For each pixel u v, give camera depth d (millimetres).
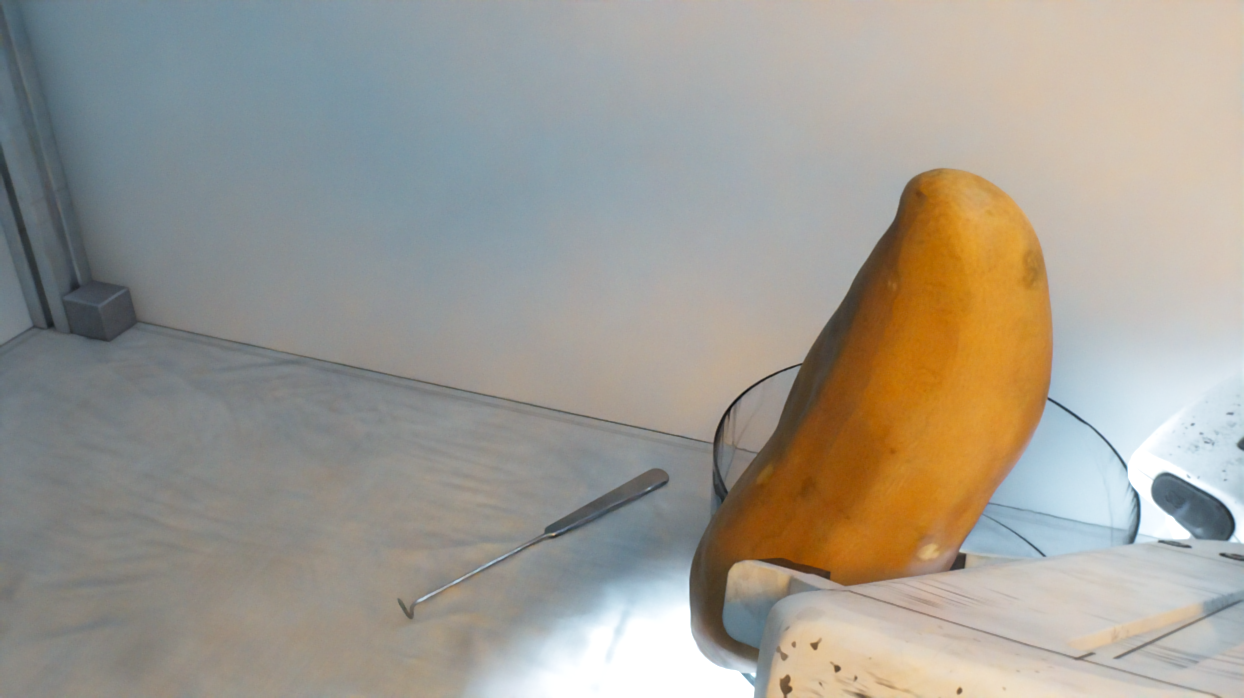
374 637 647
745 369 774
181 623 655
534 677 622
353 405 855
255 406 852
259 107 806
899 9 621
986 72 622
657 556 710
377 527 731
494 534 726
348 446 809
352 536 723
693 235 736
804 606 172
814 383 251
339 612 664
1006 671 149
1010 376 222
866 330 229
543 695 611
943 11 614
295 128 804
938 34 621
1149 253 641
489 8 706
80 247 934
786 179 694
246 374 891
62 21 828
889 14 625
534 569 698
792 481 252
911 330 221
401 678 621
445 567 699
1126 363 678
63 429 823
